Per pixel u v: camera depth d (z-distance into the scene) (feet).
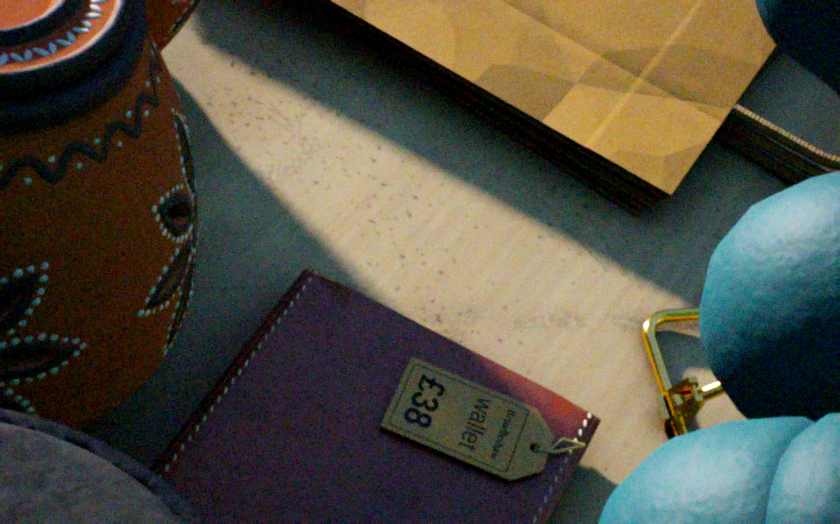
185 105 1.689
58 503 0.904
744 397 0.263
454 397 1.441
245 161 1.655
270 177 1.648
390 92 1.768
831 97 1.920
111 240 1.183
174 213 1.290
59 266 1.161
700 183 1.776
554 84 1.756
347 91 1.754
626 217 1.717
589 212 1.711
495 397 1.451
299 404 1.408
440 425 1.417
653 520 0.211
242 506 1.328
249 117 1.697
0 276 1.143
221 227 1.590
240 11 1.803
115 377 1.267
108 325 1.222
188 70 1.724
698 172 1.787
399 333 1.490
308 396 1.415
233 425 1.380
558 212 1.701
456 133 1.747
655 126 1.746
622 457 1.508
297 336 1.459
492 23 1.799
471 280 1.613
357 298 1.512
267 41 1.780
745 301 0.256
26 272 1.149
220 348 1.494
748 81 1.831
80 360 1.223
